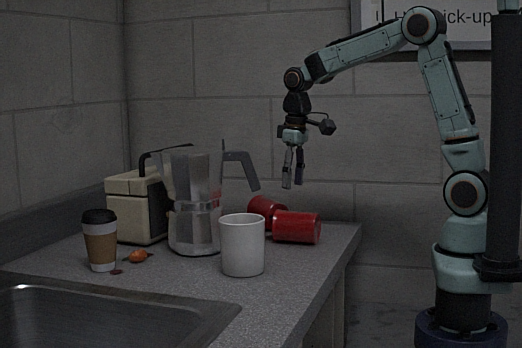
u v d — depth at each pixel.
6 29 1.049
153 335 0.859
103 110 1.381
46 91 1.174
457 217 0.925
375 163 1.291
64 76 1.230
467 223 0.904
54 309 0.921
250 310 0.824
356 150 1.301
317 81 1.061
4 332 0.895
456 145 0.912
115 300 0.876
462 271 0.850
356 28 1.237
